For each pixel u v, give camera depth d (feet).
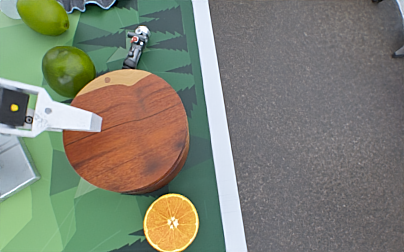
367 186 3.959
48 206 1.105
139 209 1.122
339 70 4.521
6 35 1.328
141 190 0.948
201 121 1.253
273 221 3.735
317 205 3.835
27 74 1.273
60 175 1.144
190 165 1.190
